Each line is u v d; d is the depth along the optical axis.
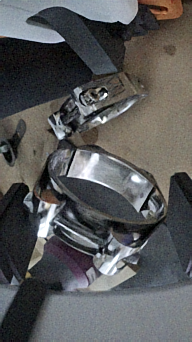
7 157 0.419
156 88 0.180
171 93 0.174
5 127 0.398
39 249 0.589
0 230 0.065
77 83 0.199
